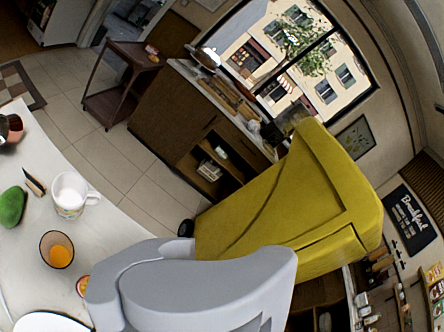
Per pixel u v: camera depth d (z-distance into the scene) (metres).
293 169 0.820
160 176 1.589
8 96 0.595
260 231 0.792
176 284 0.051
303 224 0.641
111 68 1.898
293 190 0.763
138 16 3.350
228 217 1.043
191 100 1.263
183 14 1.317
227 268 0.067
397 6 0.409
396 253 1.068
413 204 1.250
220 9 1.251
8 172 0.198
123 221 0.406
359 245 0.553
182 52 1.557
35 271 0.166
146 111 1.369
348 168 0.573
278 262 0.072
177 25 1.387
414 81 0.961
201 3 1.221
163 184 1.562
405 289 0.750
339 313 1.226
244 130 1.312
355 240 0.470
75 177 0.299
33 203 0.236
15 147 0.232
